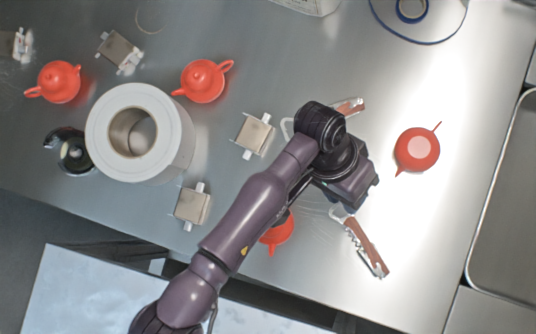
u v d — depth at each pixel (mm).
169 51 1309
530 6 1159
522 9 1242
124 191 1299
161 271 2050
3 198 2272
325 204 1256
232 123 1286
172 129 1188
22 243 2254
